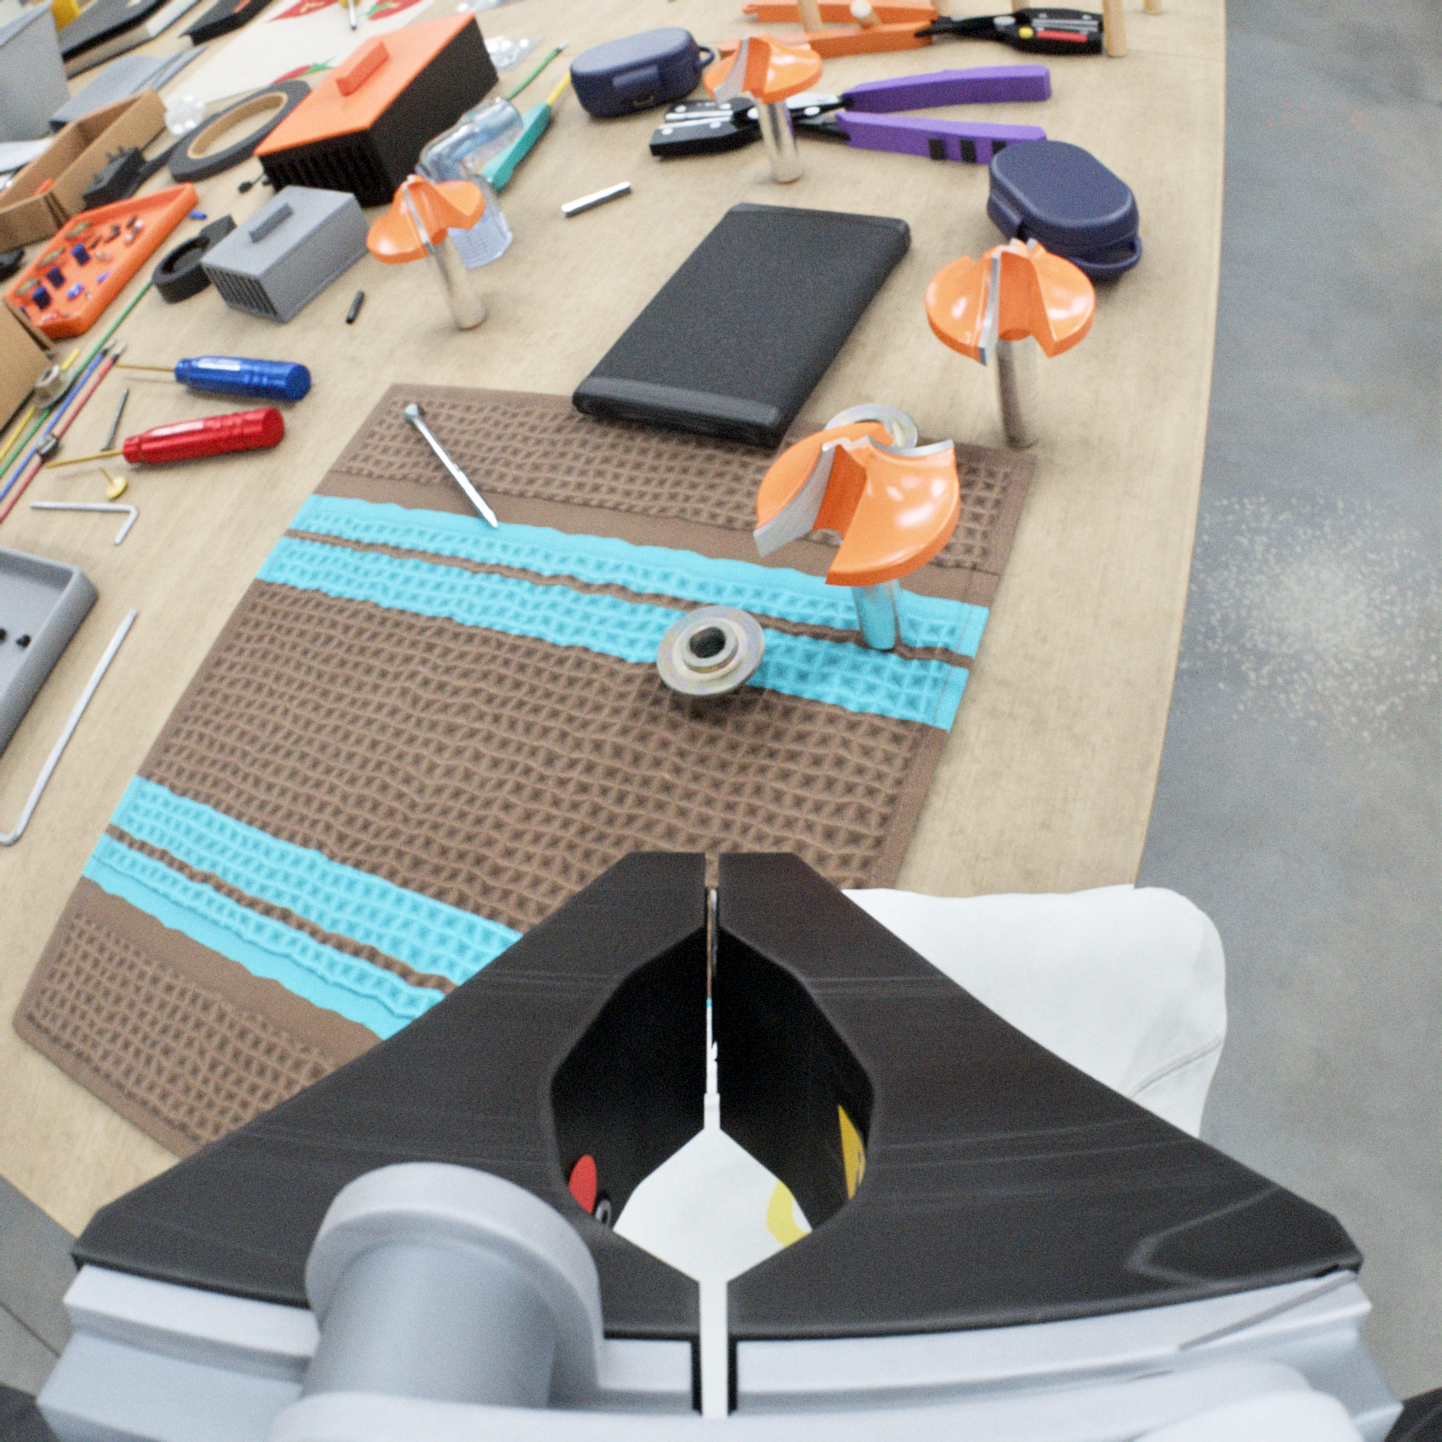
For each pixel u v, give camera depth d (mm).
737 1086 117
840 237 384
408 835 299
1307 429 1282
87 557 408
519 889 283
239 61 744
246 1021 277
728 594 320
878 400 354
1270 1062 913
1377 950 940
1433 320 1347
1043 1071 88
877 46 491
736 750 292
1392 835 995
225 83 717
